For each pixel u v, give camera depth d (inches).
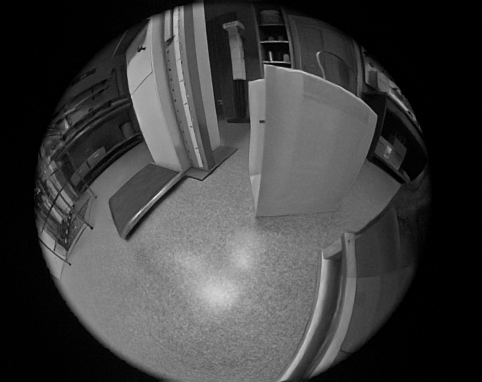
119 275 7.85
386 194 12.25
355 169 7.56
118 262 9.17
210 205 15.66
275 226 12.69
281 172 9.08
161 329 4.37
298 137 6.71
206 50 9.35
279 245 11.06
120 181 24.61
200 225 13.58
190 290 8.30
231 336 4.81
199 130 14.98
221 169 21.44
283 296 7.30
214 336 4.78
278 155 8.06
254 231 12.55
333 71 17.11
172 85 10.12
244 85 47.88
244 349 3.52
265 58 26.57
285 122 6.22
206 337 4.62
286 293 7.46
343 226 10.91
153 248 11.38
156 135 16.83
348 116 4.18
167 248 11.49
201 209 15.29
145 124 15.96
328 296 5.44
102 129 36.09
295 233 11.73
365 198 13.17
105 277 6.72
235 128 42.49
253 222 13.37
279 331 4.64
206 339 4.43
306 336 3.05
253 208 14.76
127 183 19.40
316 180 9.18
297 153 7.62
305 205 11.96
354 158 6.60
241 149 27.03
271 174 9.32
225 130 41.27
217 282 8.97
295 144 7.14
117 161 43.07
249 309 6.87
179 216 14.69
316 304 5.35
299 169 8.62
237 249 11.28
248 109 59.70
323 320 3.72
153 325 4.46
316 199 11.14
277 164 8.62
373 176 17.73
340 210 12.70
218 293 8.18
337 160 7.23
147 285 7.98
